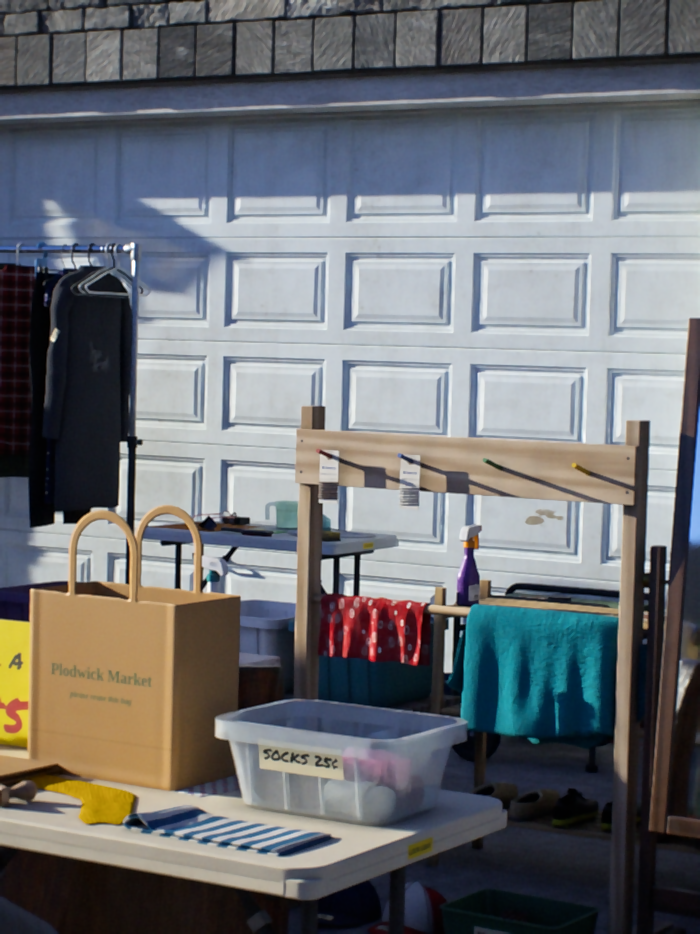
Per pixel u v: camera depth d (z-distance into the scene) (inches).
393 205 365.94
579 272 349.07
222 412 385.14
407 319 365.50
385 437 218.98
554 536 352.80
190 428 388.83
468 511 360.91
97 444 349.65
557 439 352.28
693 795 203.11
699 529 204.61
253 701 171.89
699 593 204.18
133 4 376.14
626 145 344.13
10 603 269.71
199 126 385.67
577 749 319.54
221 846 124.09
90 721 142.37
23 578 409.52
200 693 140.82
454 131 360.08
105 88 383.38
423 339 363.81
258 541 322.27
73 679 142.99
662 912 207.23
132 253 343.43
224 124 382.68
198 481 388.56
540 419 353.35
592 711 208.95
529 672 212.71
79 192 399.60
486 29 340.86
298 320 376.66
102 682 141.73
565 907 213.38
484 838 259.83
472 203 358.22
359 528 371.54
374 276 368.30
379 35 350.60
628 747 207.44
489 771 301.11
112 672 141.27
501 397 356.83
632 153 343.51
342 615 224.15
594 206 347.08
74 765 143.18
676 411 341.24
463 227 359.23
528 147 352.74
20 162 406.53
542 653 211.82
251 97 367.81
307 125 374.38
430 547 364.83
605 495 206.87
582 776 299.34
